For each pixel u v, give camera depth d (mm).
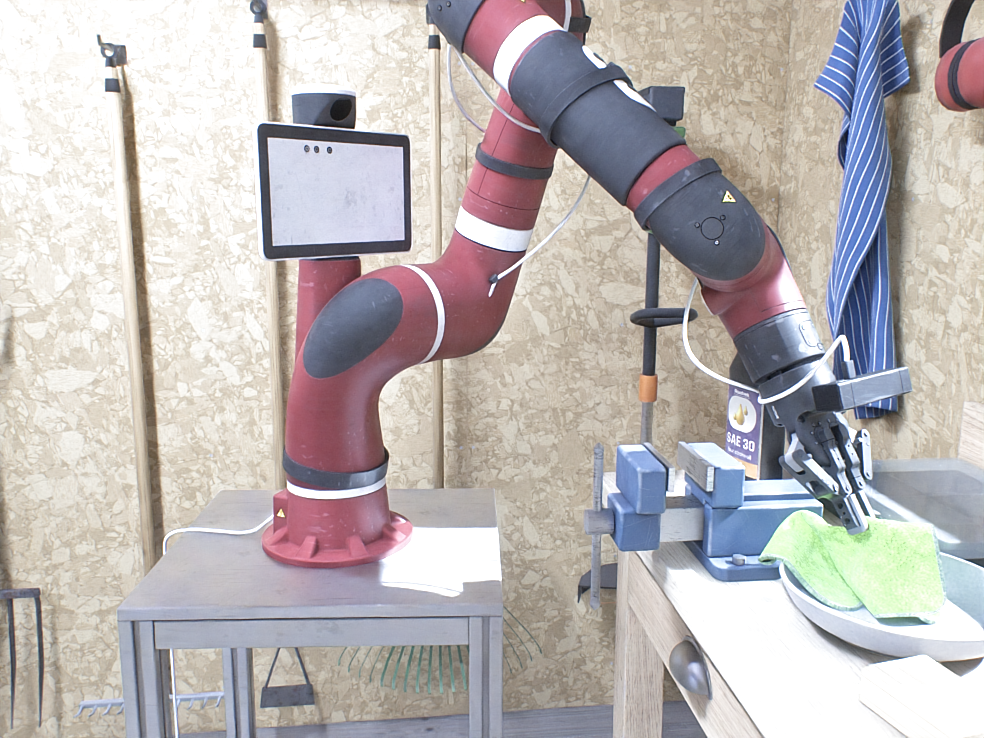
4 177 1892
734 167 2074
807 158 1956
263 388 2041
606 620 2257
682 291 2116
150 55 1880
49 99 1873
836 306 1610
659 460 990
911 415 1581
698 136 2050
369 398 1119
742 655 810
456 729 2196
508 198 1145
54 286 1945
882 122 1535
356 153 1129
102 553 2070
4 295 1937
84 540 2059
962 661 803
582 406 2141
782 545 916
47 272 1938
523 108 913
